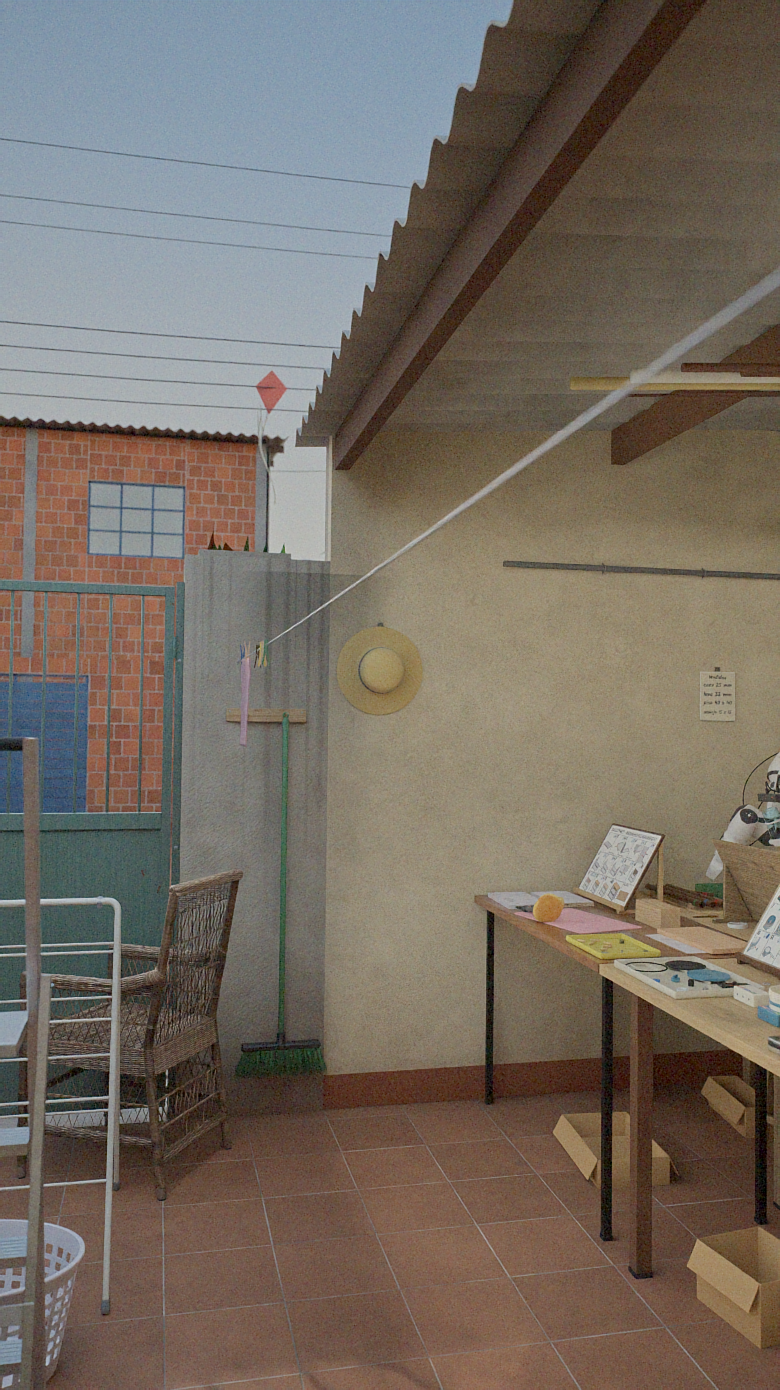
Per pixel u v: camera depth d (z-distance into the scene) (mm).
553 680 4266
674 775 4374
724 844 3570
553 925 3537
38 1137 1773
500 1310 2647
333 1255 2912
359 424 3592
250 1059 3900
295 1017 3995
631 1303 2687
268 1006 3974
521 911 3804
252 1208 3188
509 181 2061
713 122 2075
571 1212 3186
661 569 4360
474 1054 4149
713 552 4442
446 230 2494
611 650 4326
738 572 4442
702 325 3239
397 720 4116
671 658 4386
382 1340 2513
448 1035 4128
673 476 4410
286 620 4029
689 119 2061
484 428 4216
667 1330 2570
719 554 4449
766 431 4514
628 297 2880
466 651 4187
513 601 4237
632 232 2475
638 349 3397
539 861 4231
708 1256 2662
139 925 3921
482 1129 3832
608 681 4320
